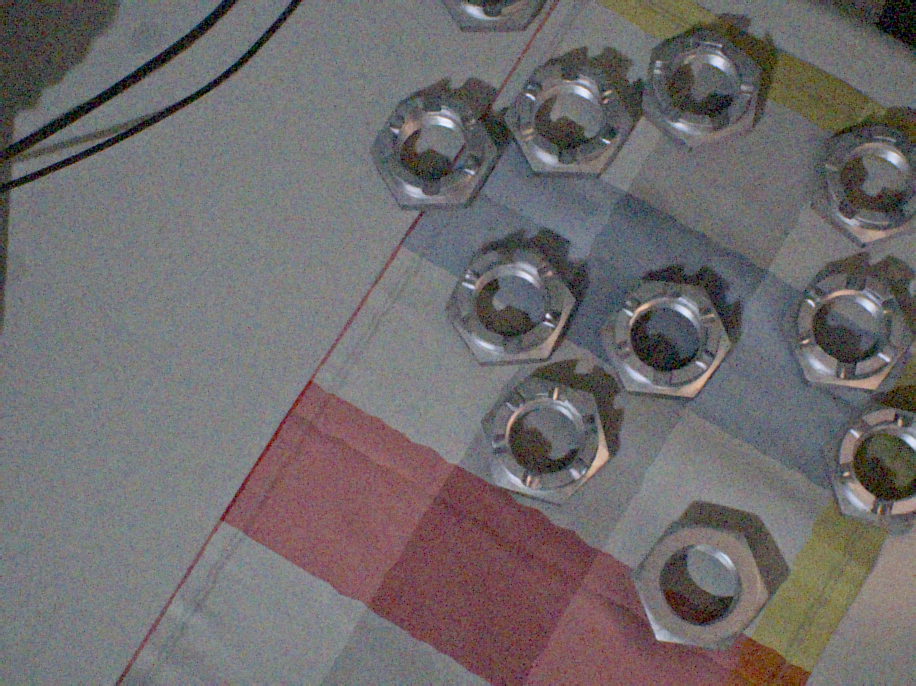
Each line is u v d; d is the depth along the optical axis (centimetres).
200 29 83.4
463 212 81.8
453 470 79.0
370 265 81.3
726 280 80.5
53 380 80.3
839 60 83.3
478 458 79.1
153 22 84.3
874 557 77.6
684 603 77.5
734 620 75.5
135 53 83.9
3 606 78.0
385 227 81.8
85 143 82.9
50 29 84.3
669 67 82.0
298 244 81.6
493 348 78.8
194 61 83.8
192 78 83.6
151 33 84.1
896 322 78.4
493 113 82.9
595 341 80.3
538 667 77.0
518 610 77.5
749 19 83.8
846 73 83.1
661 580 76.0
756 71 82.2
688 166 82.1
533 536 78.2
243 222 81.9
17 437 79.7
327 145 82.7
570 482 77.3
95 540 78.6
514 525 78.3
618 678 76.8
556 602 77.6
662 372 78.8
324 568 78.1
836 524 78.0
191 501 79.0
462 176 80.2
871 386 78.7
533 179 82.0
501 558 78.0
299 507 78.7
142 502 79.0
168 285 81.3
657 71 81.9
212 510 78.9
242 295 81.1
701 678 76.7
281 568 78.1
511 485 77.9
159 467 79.3
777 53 83.3
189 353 80.5
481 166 81.2
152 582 78.2
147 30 84.2
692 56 82.4
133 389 80.2
